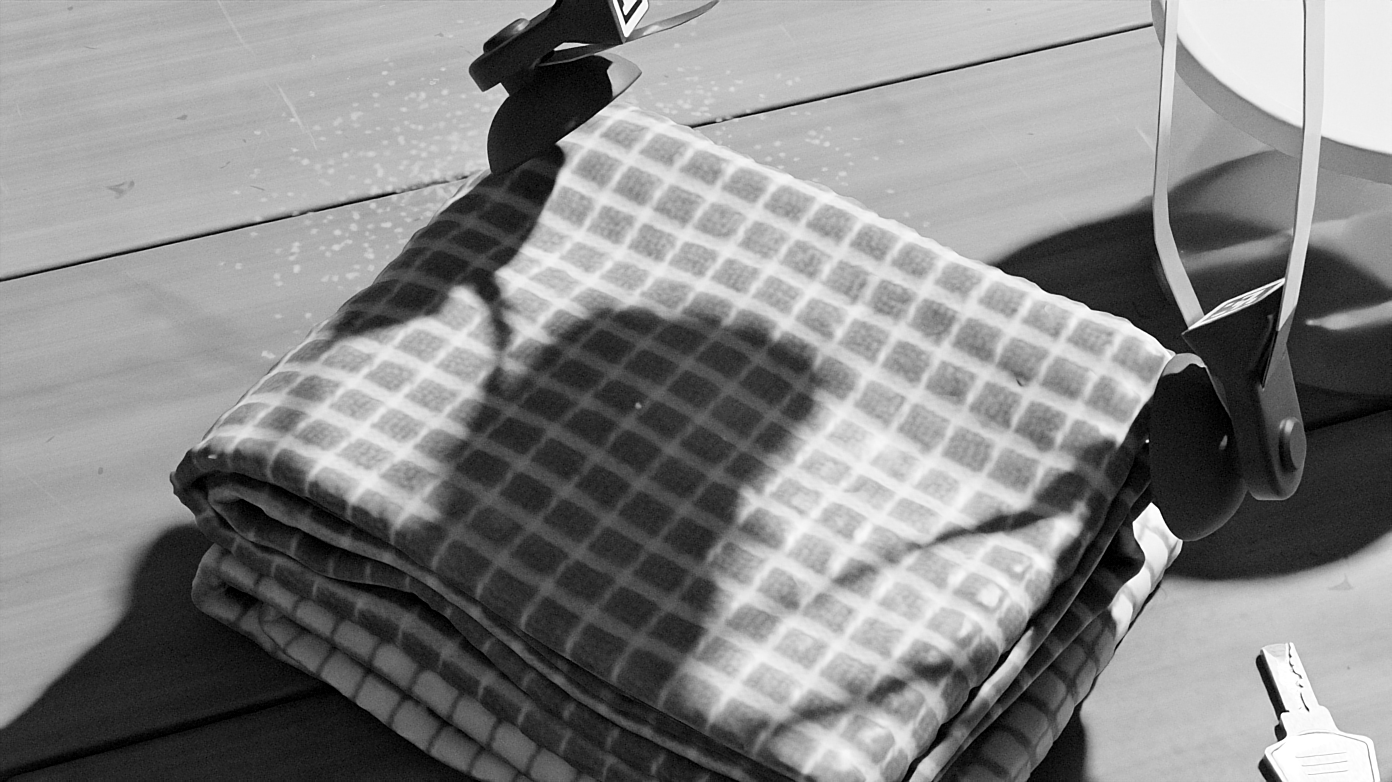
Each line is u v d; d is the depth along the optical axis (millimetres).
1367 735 756
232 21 923
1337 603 784
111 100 896
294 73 908
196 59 910
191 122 891
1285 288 694
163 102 897
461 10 931
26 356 825
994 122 906
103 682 751
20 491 792
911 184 886
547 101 743
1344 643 775
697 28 930
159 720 744
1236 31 801
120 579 773
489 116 898
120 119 891
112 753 737
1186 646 773
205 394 818
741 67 918
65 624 763
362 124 894
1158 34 808
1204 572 790
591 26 731
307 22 924
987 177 890
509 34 750
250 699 750
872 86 917
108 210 865
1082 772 744
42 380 819
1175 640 774
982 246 870
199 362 826
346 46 917
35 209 864
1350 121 778
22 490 792
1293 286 701
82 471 798
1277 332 700
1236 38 799
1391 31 804
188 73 906
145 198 869
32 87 899
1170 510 717
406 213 869
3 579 772
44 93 897
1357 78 790
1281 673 765
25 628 761
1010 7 943
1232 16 805
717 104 906
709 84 912
